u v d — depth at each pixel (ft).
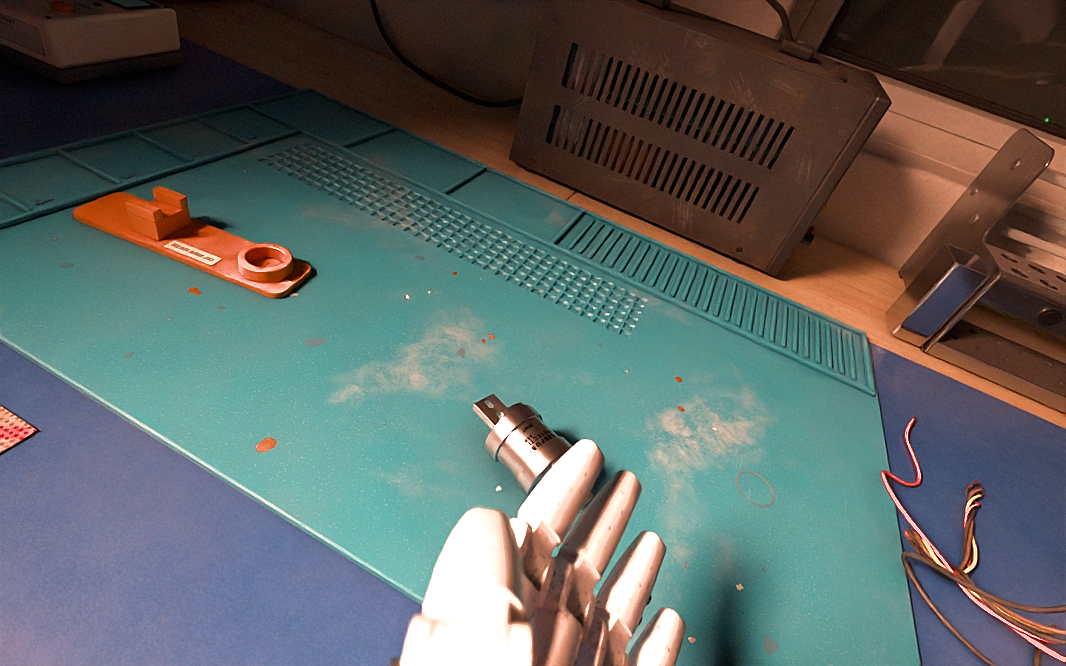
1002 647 0.798
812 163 1.335
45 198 1.013
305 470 0.727
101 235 0.974
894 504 0.955
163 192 0.994
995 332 1.643
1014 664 0.782
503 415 0.771
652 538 0.549
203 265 0.962
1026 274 1.315
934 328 1.396
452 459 0.798
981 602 0.741
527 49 1.995
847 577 0.812
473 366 0.956
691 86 1.358
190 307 0.897
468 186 1.477
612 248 1.412
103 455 0.685
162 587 0.592
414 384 0.890
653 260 1.409
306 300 0.978
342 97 1.773
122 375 0.768
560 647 0.425
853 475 0.985
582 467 0.493
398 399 0.858
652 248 1.468
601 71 1.427
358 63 2.062
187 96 1.491
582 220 1.491
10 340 0.766
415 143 1.603
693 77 1.346
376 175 1.402
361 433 0.793
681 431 0.961
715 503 0.857
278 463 0.725
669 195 1.521
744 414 1.039
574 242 1.374
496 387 0.931
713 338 1.210
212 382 0.796
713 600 0.730
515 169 1.679
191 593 0.594
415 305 1.042
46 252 0.910
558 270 1.275
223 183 1.196
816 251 1.776
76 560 0.591
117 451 0.694
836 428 1.076
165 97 1.455
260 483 0.698
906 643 0.753
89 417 0.719
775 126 1.327
